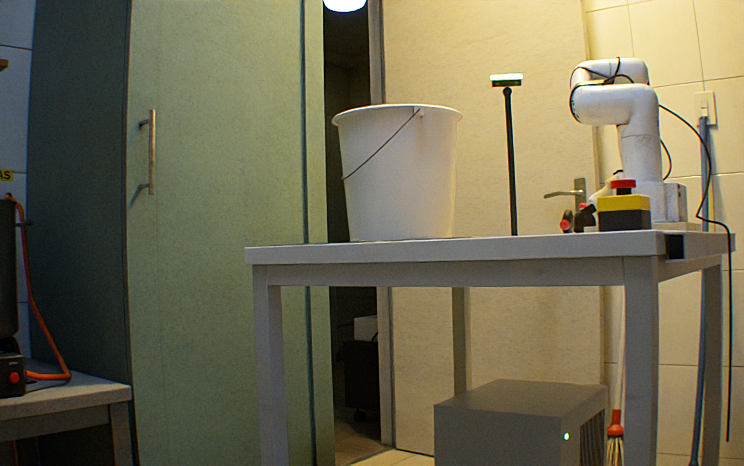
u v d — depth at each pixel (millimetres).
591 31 2404
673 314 2208
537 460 1340
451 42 2596
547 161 2330
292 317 1614
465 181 2553
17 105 1565
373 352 3184
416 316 2695
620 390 2080
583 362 2228
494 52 2470
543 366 2327
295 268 1251
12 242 1221
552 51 2314
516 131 2411
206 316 1409
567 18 2273
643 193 1201
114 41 1308
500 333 2445
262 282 1303
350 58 6019
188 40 1398
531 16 2366
